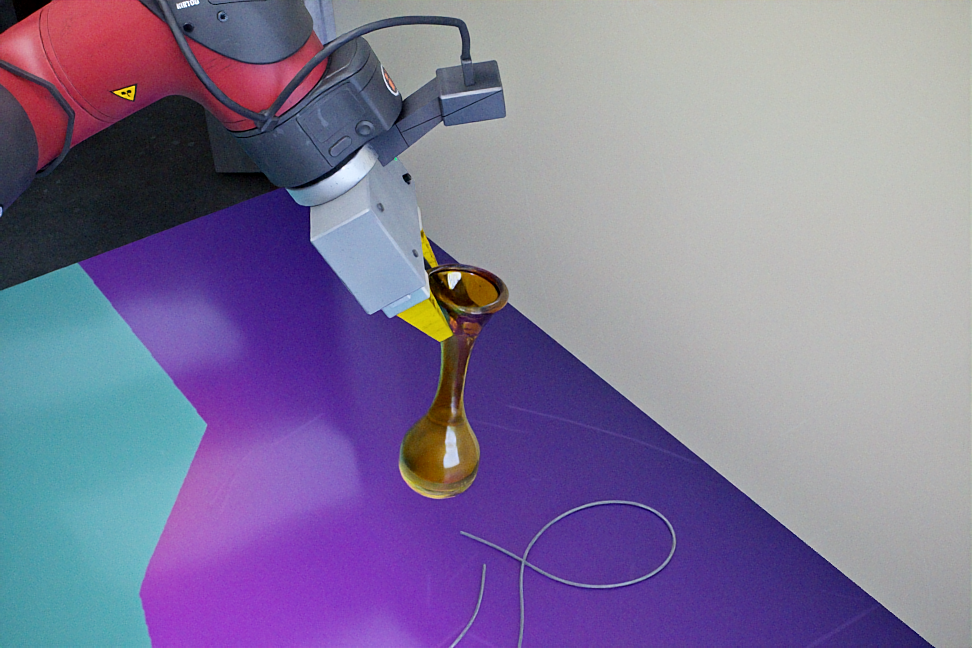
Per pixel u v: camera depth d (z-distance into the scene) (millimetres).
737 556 1524
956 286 1217
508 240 1826
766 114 1335
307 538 1574
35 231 3458
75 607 1512
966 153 1154
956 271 1210
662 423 1683
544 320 1825
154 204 3527
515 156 1735
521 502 1601
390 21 952
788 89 1298
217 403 1757
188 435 1714
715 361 1548
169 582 1533
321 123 998
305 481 1643
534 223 1757
